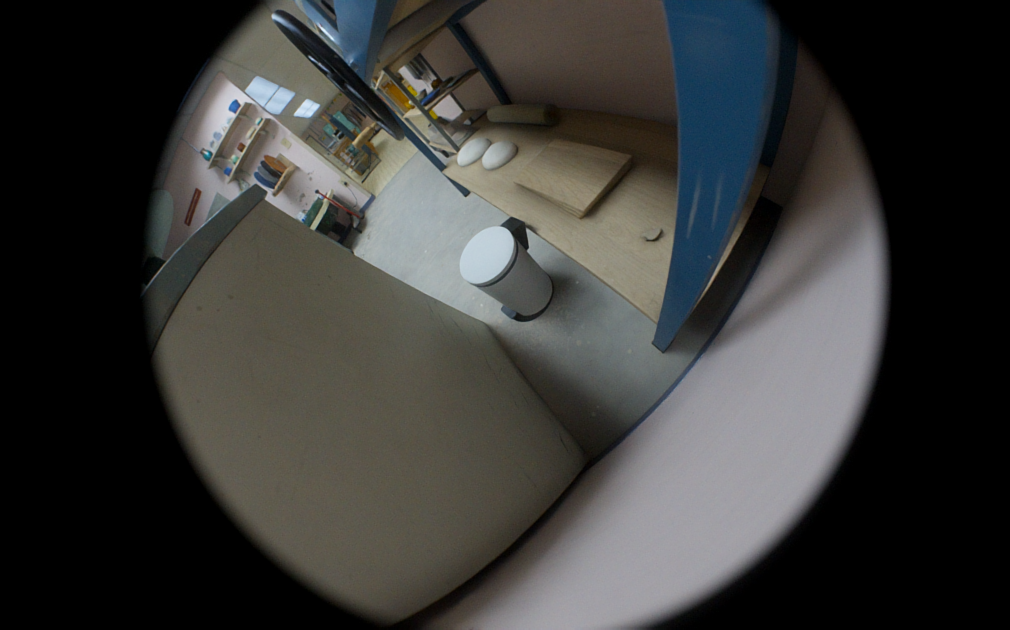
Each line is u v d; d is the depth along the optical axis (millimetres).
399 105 4381
